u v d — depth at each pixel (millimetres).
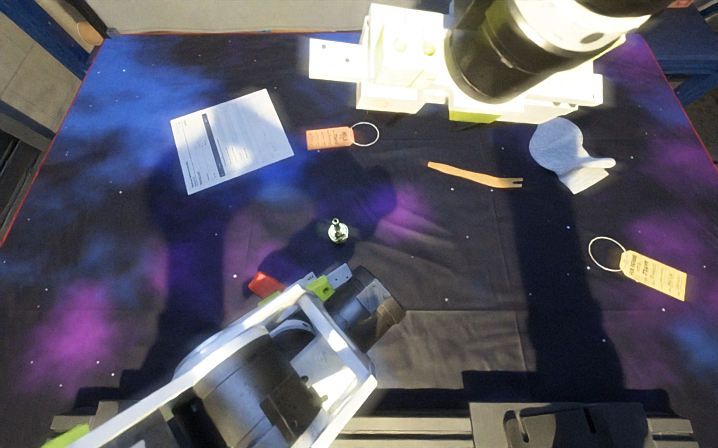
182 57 676
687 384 409
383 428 359
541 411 359
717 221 503
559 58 108
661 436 359
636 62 653
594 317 444
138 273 479
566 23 95
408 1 642
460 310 451
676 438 358
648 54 663
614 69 646
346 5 650
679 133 576
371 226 507
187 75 654
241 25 695
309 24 696
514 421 348
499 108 157
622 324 440
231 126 595
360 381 168
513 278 469
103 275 478
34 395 412
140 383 417
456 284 466
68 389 415
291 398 130
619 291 459
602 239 493
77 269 483
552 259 480
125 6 656
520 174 544
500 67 126
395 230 503
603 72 643
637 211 512
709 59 964
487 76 134
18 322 451
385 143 575
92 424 365
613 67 648
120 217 519
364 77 164
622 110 600
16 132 1128
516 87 136
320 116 603
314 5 652
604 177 539
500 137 577
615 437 348
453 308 452
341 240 477
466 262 480
